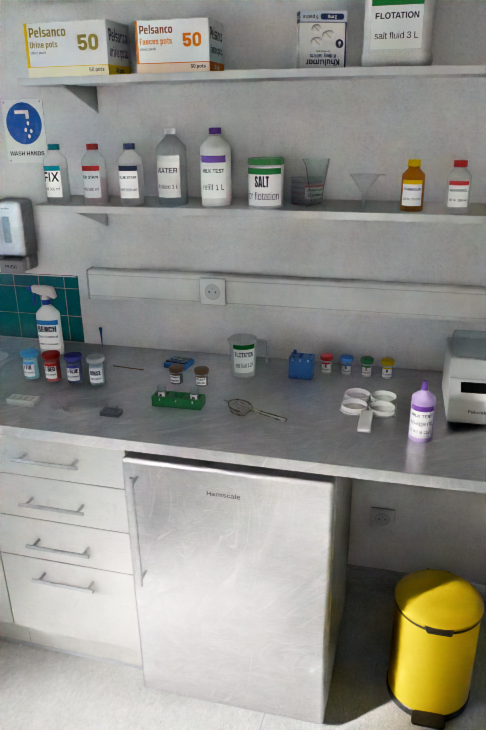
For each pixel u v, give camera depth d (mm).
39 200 2194
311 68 1610
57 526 1881
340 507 1791
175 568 1771
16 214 2130
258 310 2136
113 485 1773
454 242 1903
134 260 2184
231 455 1594
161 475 1670
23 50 2021
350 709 1947
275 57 1845
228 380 2009
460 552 2269
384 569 2375
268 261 2068
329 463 1537
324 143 1896
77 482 1808
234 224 2053
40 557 1945
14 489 1872
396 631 1899
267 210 1766
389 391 1875
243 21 1832
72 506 1839
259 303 2075
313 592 1682
